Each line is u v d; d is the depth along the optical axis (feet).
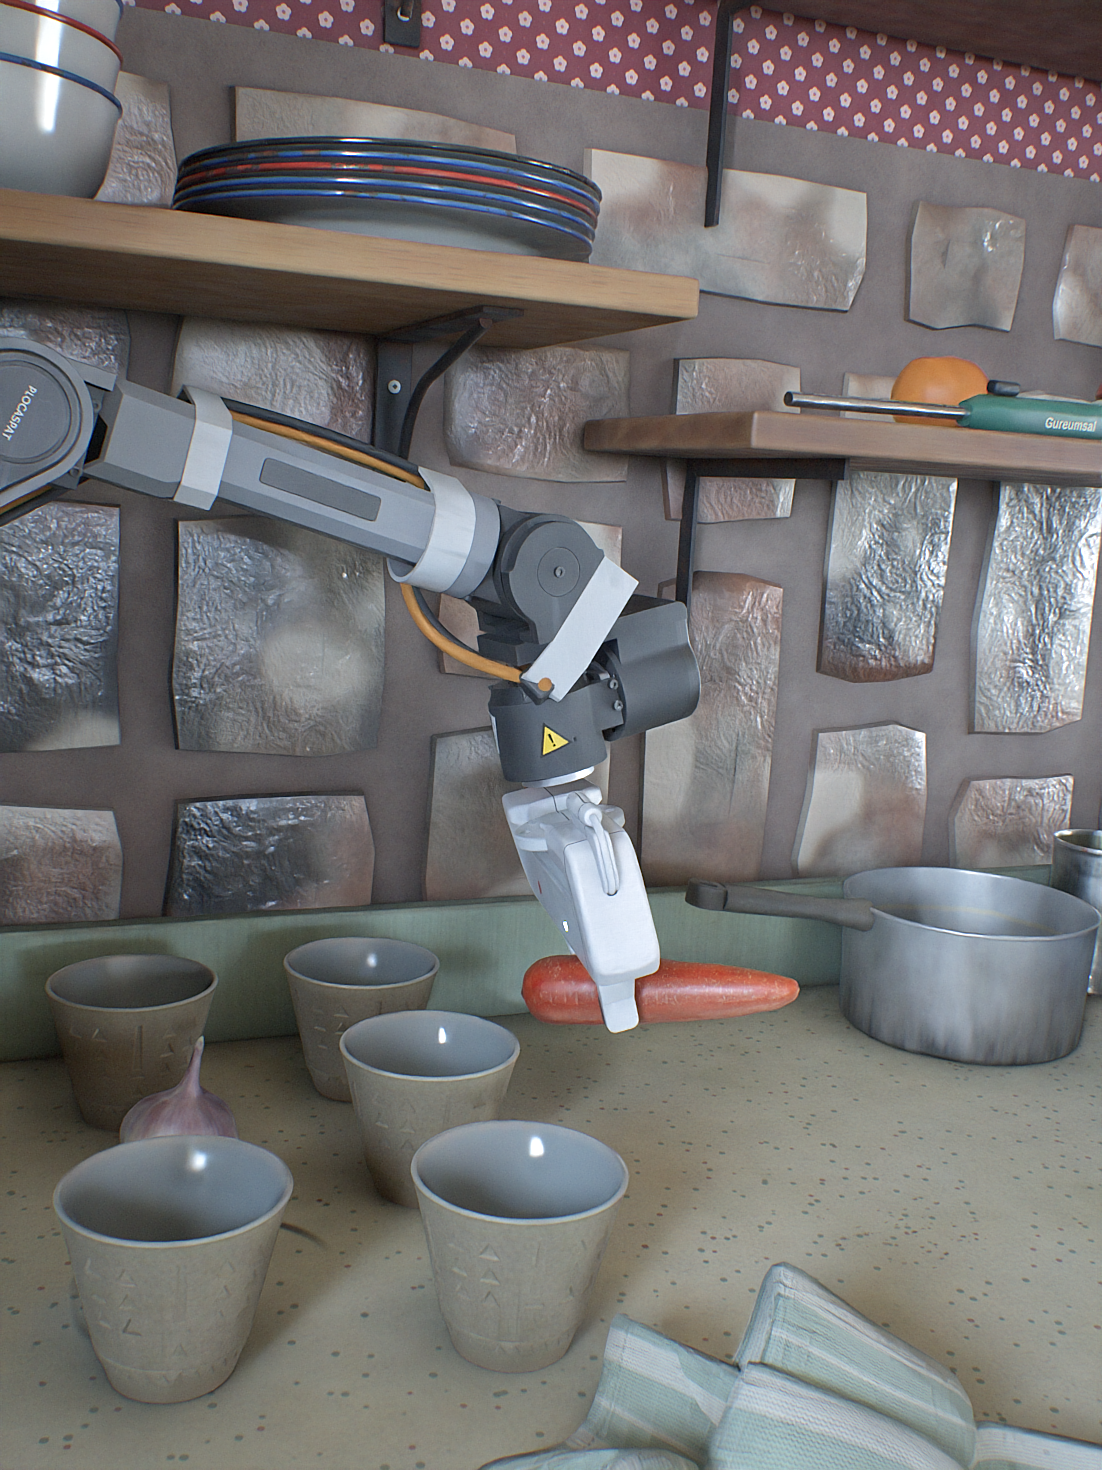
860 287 3.296
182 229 1.986
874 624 3.446
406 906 3.058
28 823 2.761
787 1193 2.432
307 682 2.923
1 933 2.731
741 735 3.353
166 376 2.739
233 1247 1.724
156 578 2.796
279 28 2.724
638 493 3.166
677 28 3.032
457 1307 1.872
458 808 3.107
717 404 3.173
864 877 3.446
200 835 2.884
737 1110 2.754
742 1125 2.688
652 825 3.296
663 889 3.311
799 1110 2.771
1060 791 3.761
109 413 2.076
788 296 3.193
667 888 3.322
